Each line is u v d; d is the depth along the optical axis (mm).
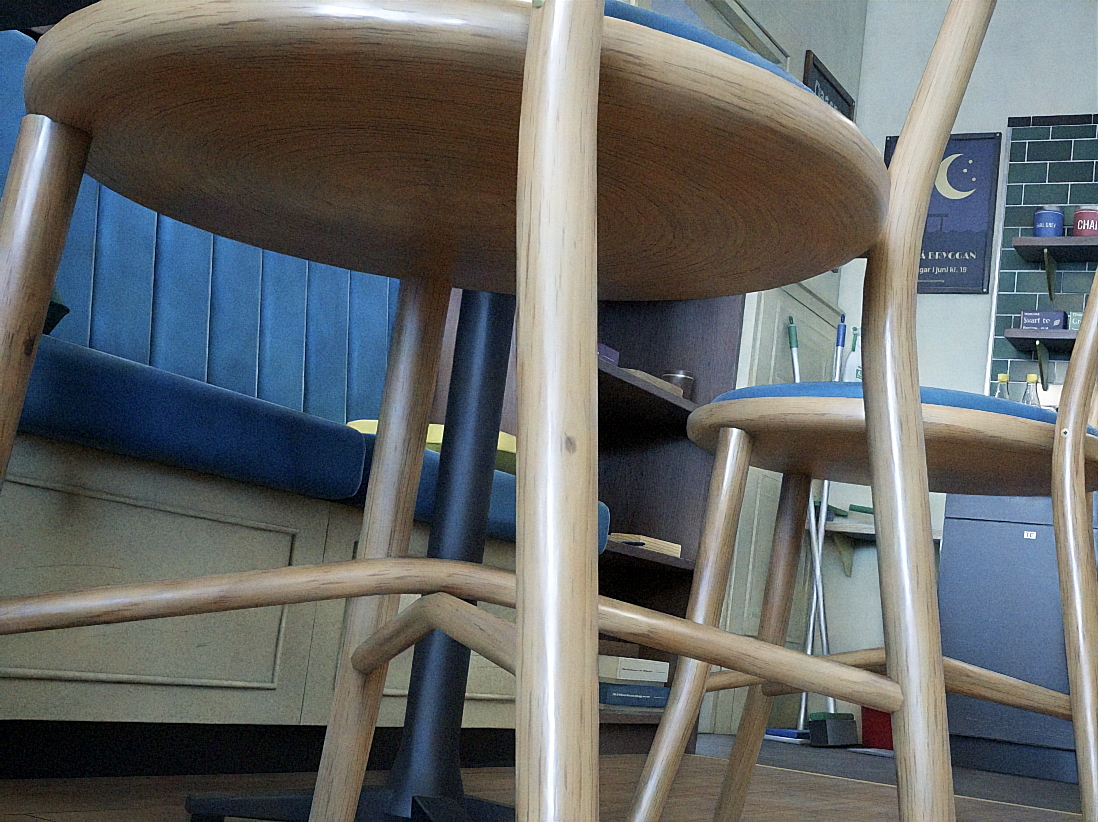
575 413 512
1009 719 4413
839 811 2615
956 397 1342
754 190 683
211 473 1920
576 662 491
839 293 5544
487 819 1657
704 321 3762
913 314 801
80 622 702
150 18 602
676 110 601
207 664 1942
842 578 5356
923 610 766
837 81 5382
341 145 693
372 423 2581
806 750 4406
